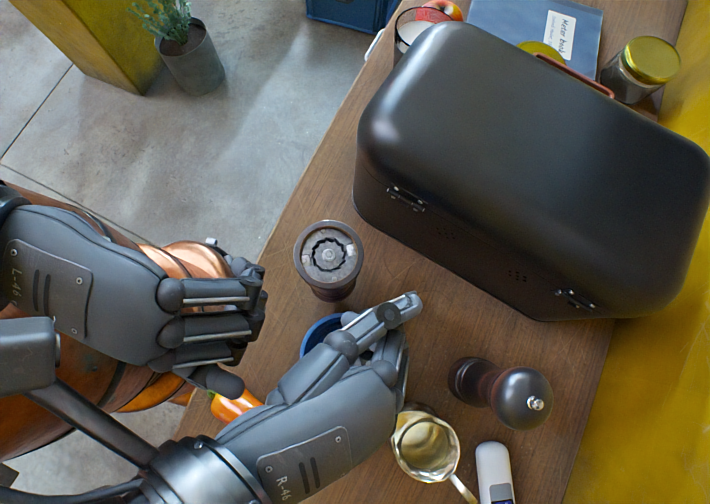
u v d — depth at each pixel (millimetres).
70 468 1056
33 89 1398
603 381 383
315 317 403
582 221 249
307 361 149
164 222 1259
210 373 164
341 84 1400
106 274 120
